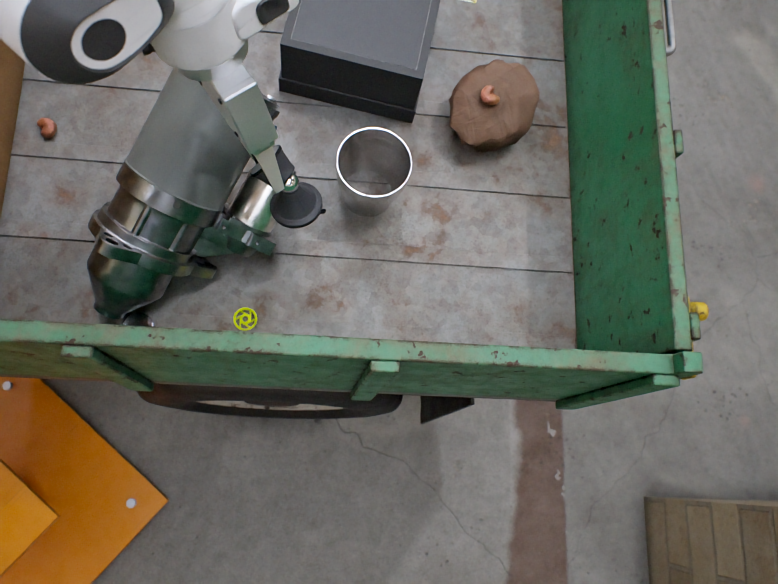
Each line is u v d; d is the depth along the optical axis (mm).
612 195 909
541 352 710
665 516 1424
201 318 943
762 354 1642
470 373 758
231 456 1437
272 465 1442
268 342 679
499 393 930
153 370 815
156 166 811
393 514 1446
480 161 1061
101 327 664
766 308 1675
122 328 666
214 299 955
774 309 1677
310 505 1430
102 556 1348
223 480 1423
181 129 801
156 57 1041
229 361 728
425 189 1037
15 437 1385
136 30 490
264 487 1429
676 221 769
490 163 1062
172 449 1426
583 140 1021
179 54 571
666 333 750
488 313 998
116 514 1370
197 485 1414
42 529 972
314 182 1019
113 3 464
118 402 1438
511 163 1066
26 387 1412
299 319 962
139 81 1024
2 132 942
